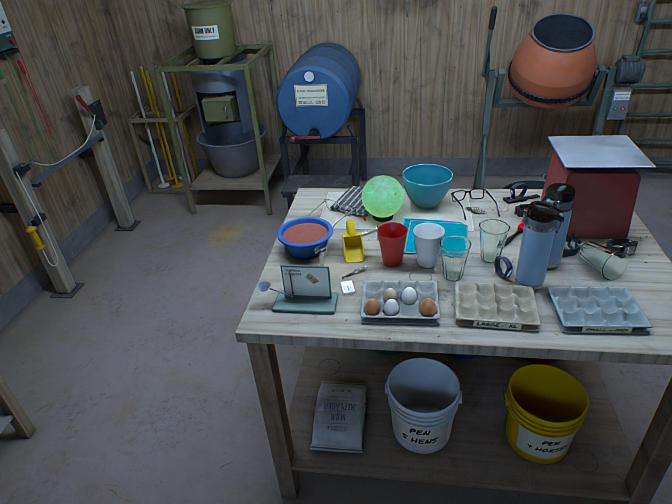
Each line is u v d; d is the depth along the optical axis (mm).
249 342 1371
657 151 3651
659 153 3657
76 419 2194
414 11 3356
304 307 1409
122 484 1919
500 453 1706
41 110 2841
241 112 3409
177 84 3872
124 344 2578
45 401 2292
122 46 3765
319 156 4046
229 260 3167
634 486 1526
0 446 2102
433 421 1607
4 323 2757
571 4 3207
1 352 2588
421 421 1610
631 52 3313
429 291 1441
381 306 1373
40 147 2994
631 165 1452
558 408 1756
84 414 2215
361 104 3675
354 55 3568
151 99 3971
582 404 1619
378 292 1423
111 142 3695
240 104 3380
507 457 1692
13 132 2789
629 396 2106
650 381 2164
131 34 3705
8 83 2747
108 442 2083
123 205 3499
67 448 2072
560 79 2730
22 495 1908
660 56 3303
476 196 1913
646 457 1454
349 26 3465
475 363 2052
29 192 2639
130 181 3952
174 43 3698
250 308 1440
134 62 3821
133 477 1941
